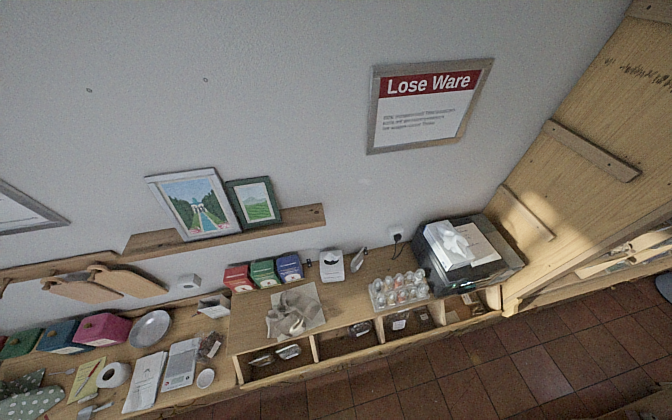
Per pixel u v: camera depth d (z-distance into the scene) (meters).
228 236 0.738
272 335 0.964
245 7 0.411
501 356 1.831
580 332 1.956
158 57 0.434
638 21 0.575
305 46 0.478
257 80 0.504
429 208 1.089
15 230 0.627
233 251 0.967
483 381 1.722
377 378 1.726
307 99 0.562
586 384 1.719
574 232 0.810
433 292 1.077
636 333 1.957
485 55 0.587
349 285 1.117
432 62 0.558
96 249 0.768
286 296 1.056
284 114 0.576
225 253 0.964
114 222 0.702
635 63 0.593
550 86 0.713
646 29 0.565
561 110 0.779
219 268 1.040
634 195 0.641
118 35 0.399
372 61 0.532
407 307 1.051
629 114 0.621
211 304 1.158
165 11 0.391
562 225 0.845
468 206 1.167
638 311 2.081
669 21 0.518
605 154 0.672
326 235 1.049
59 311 0.990
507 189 1.040
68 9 0.363
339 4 0.440
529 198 0.954
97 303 0.923
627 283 2.256
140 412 0.926
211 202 0.685
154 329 1.124
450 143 0.779
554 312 2.063
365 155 0.743
